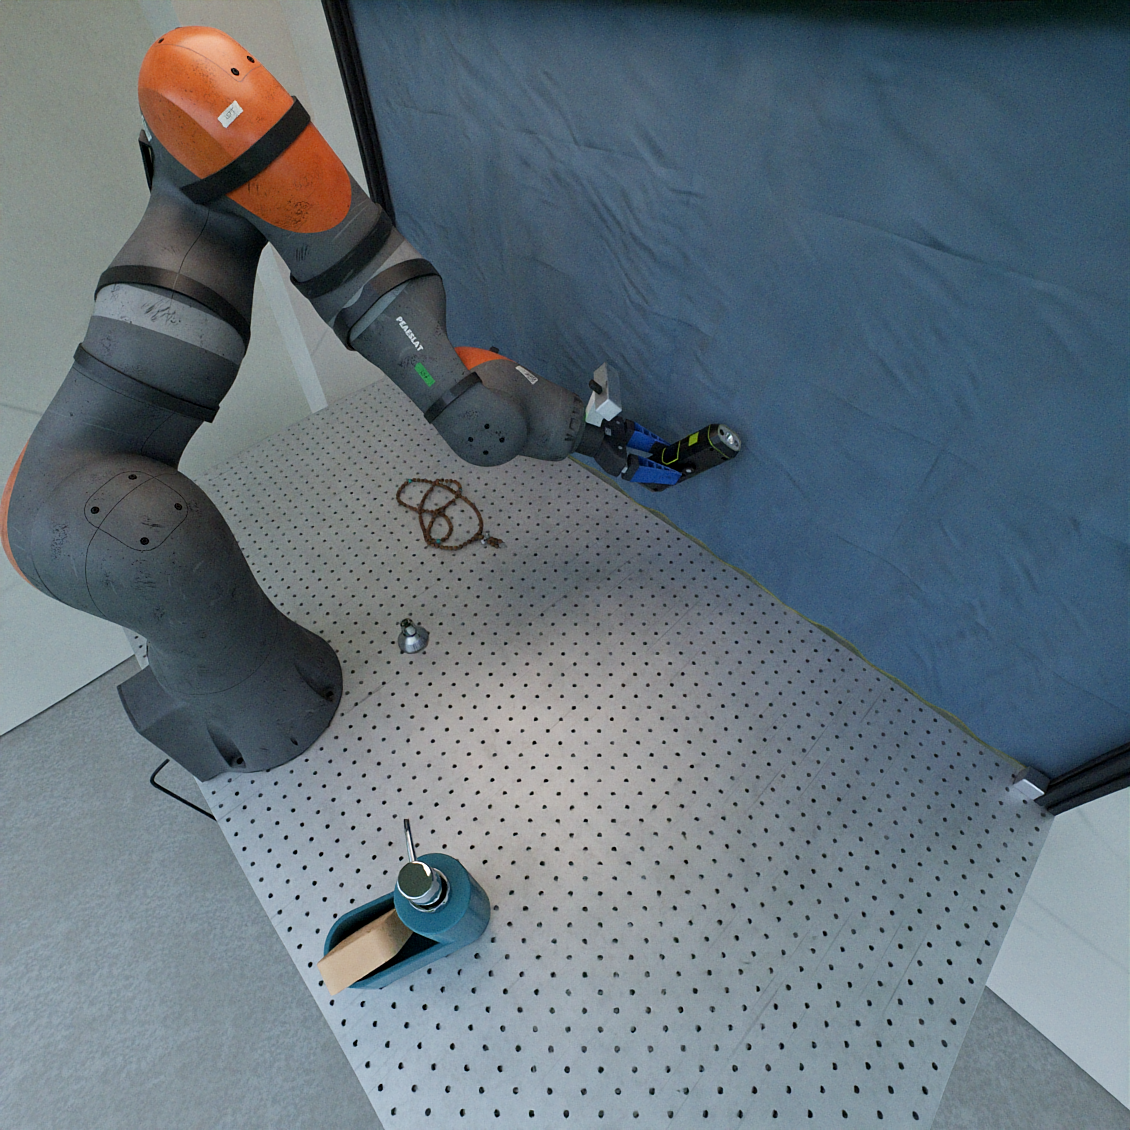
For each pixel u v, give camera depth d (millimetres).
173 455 592
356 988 558
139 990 1206
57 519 466
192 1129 1068
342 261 557
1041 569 584
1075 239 424
